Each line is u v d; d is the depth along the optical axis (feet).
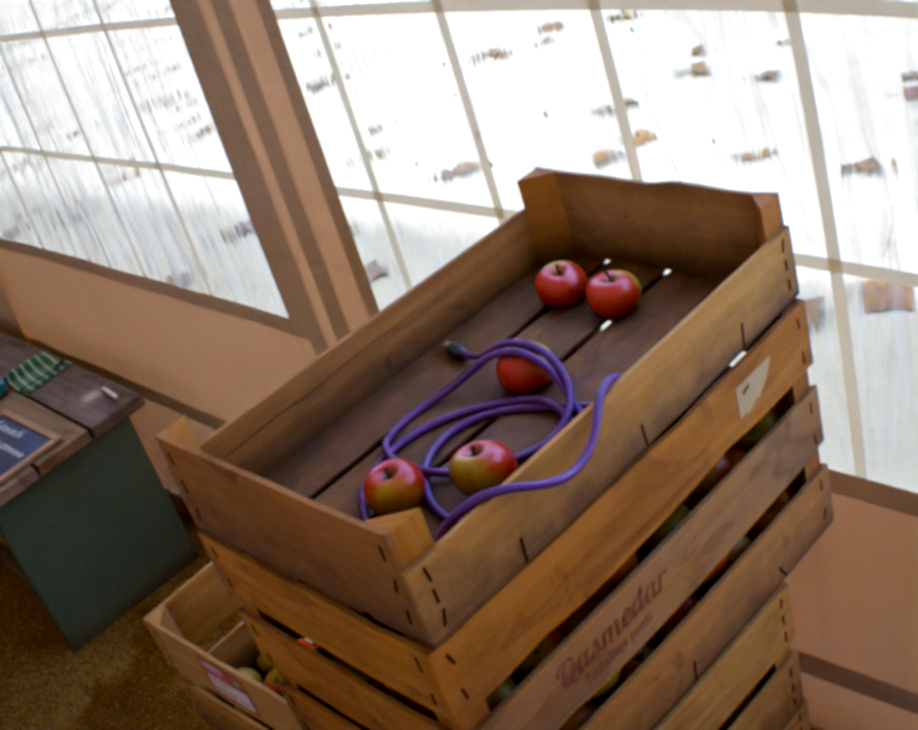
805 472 3.810
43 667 7.941
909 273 3.447
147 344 8.168
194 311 7.282
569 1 3.805
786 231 3.477
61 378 8.326
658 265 3.937
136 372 8.653
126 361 8.683
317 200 5.560
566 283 3.816
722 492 3.441
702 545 3.423
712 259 3.754
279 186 5.727
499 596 2.842
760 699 3.863
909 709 4.528
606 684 3.302
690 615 3.468
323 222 5.630
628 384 3.050
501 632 2.873
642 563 3.247
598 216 4.004
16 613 8.587
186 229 6.745
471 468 3.063
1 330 10.036
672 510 3.278
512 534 2.836
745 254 3.645
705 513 3.399
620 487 3.089
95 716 7.366
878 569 4.247
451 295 3.925
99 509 7.950
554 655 3.041
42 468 7.359
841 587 4.450
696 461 3.313
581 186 3.979
